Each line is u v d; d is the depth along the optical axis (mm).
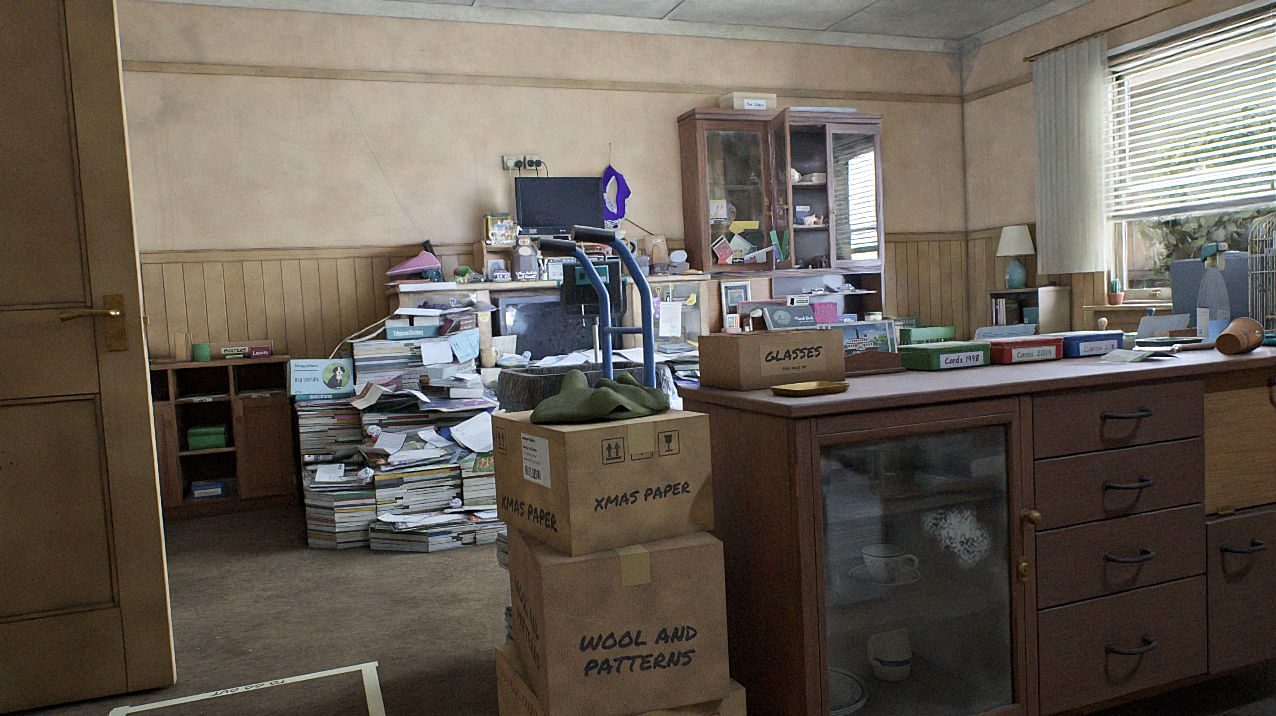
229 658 2614
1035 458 1667
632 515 1489
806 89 6225
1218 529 1852
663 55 5833
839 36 6258
